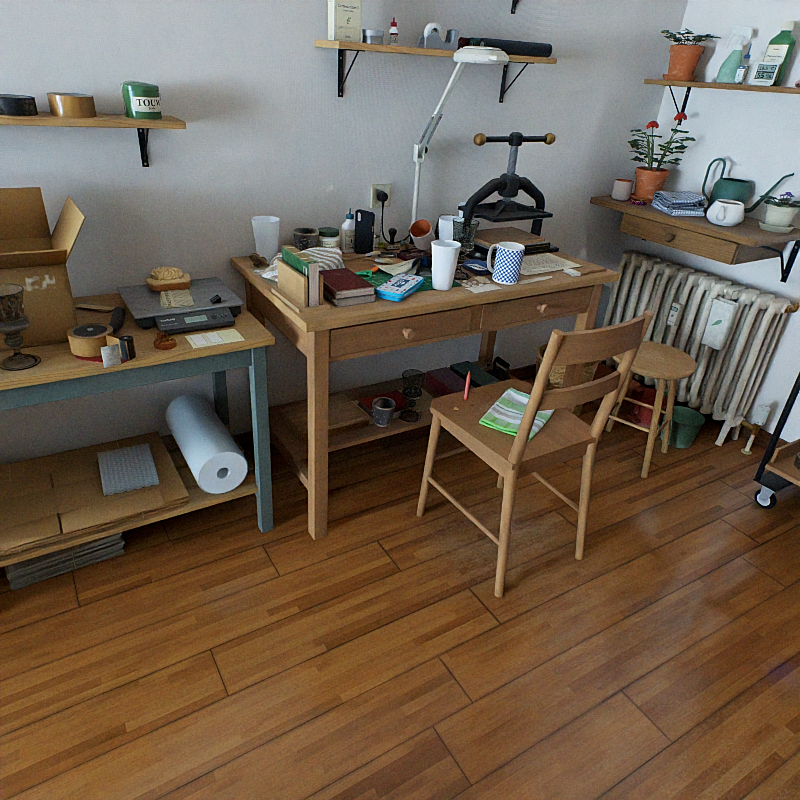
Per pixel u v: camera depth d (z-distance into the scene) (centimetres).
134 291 181.1
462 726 148.5
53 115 158.0
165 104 177.7
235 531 202.2
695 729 152.4
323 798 132.6
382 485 228.8
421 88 216.2
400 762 140.1
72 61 162.8
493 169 247.4
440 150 230.9
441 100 200.8
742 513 228.7
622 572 197.4
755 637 178.6
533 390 153.2
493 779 138.3
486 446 173.3
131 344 150.2
